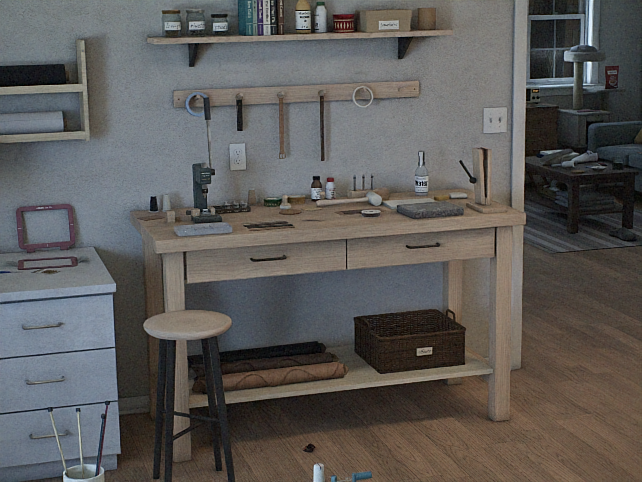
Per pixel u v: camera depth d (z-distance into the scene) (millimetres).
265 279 5495
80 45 4919
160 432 4648
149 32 5136
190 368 5114
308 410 5419
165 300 4753
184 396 4813
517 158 5724
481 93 5625
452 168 5655
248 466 4807
